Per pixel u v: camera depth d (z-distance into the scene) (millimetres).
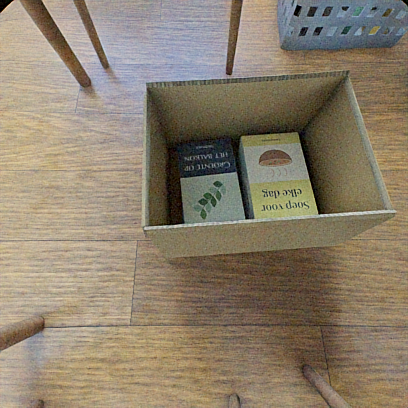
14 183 469
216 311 399
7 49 579
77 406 356
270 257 428
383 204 264
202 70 568
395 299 409
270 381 368
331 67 574
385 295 410
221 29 611
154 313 396
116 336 385
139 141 503
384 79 562
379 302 407
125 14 623
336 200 350
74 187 468
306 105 369
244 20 622
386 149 503
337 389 367
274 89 327
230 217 388
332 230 282
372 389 368
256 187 377
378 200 270
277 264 424
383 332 392
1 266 419
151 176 282
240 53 587
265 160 393
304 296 408
